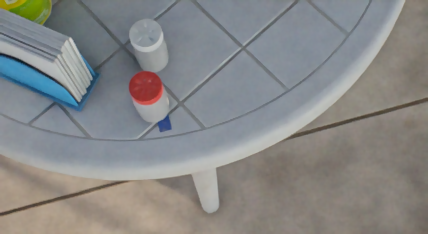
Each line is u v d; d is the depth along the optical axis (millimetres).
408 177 1440
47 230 1420
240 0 805
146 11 803
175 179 1452
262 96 759
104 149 741
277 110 753
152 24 714
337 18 792
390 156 1458
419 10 1585
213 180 1223
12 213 1440
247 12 798
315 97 757
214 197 1325
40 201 1443
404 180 1438
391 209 1416
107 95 765
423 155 1457
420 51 1547
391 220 1408
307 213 1418
